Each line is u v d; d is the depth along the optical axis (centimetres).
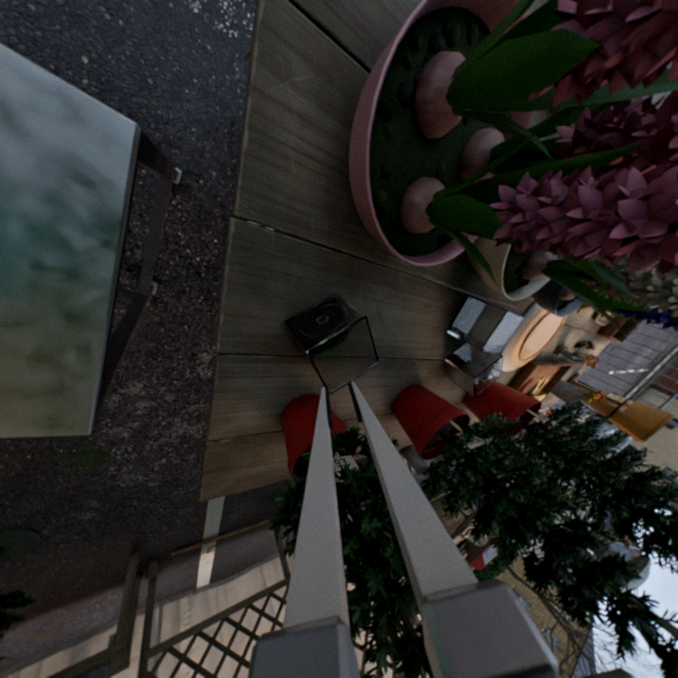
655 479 42.1
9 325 22.3
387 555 19.4
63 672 104.1
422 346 45.4
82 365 26.6
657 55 8.9
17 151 17.8
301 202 23.2
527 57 10.2
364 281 31.5
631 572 26.2
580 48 8.1
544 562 28.7
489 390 63.2
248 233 22.5
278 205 22.4
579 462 46.7
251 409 33.8
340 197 24.6
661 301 24.9
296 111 19.6
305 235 25.0
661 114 12.3
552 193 12.5
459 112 15.9
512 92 11.7
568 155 15.5
